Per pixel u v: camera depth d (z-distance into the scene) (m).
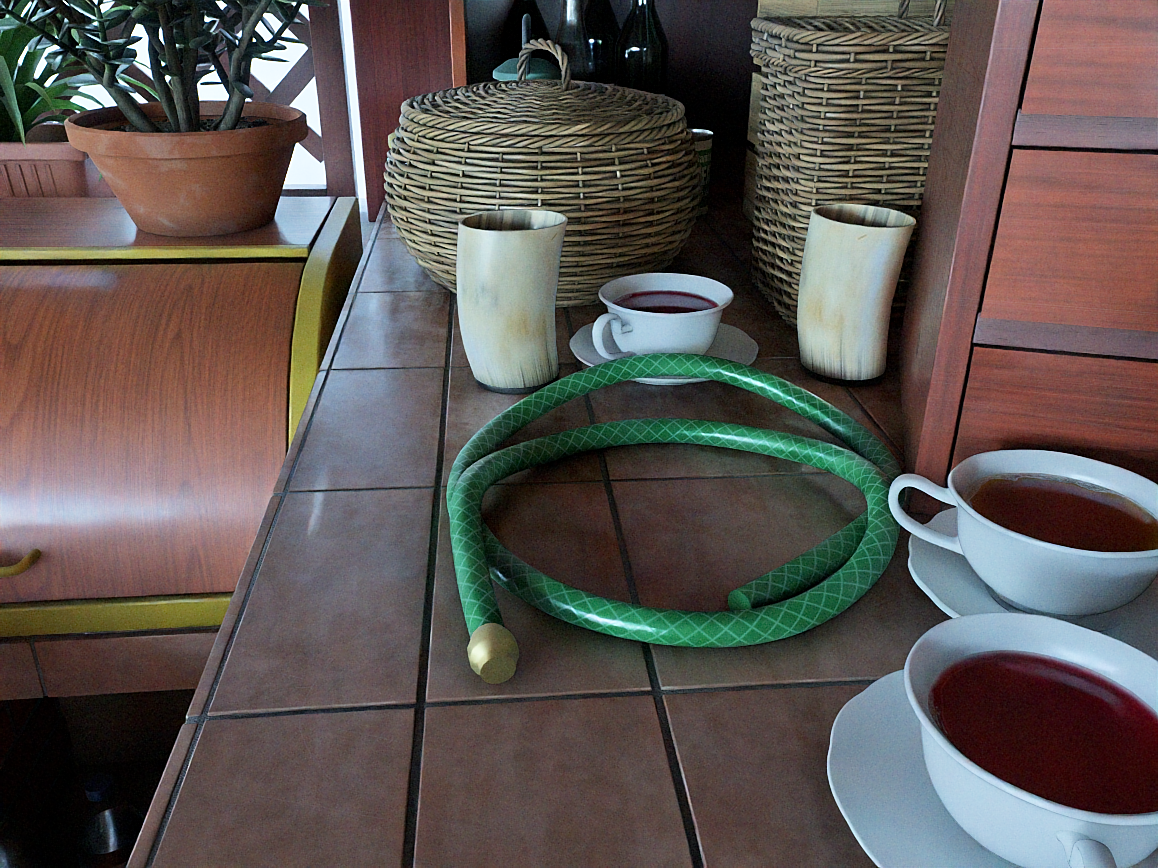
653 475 0.642
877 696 0.429
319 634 0.491
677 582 0.533
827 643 0.488
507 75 1.156
